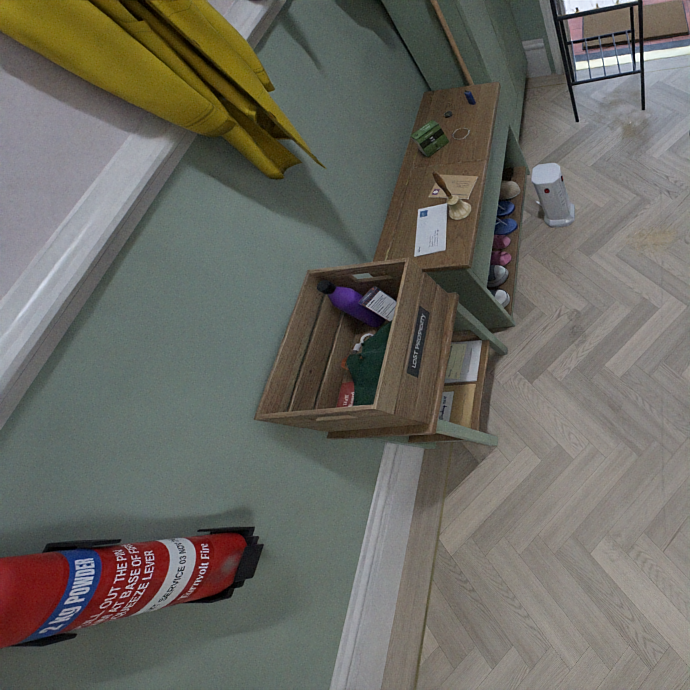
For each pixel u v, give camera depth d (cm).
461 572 116.6
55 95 54.6
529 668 104.5
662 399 132.5
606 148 190.5
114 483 57.9
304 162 95.4
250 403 78.4
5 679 47.1
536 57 213.9
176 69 60.9
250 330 79.5
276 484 82.7
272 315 84.4
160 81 59.5
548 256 165.4
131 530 59.4
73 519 53.5
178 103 62.4
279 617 81.3
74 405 54.4
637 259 159.2
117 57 55.8
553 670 103.7
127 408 59.9
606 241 165.2
